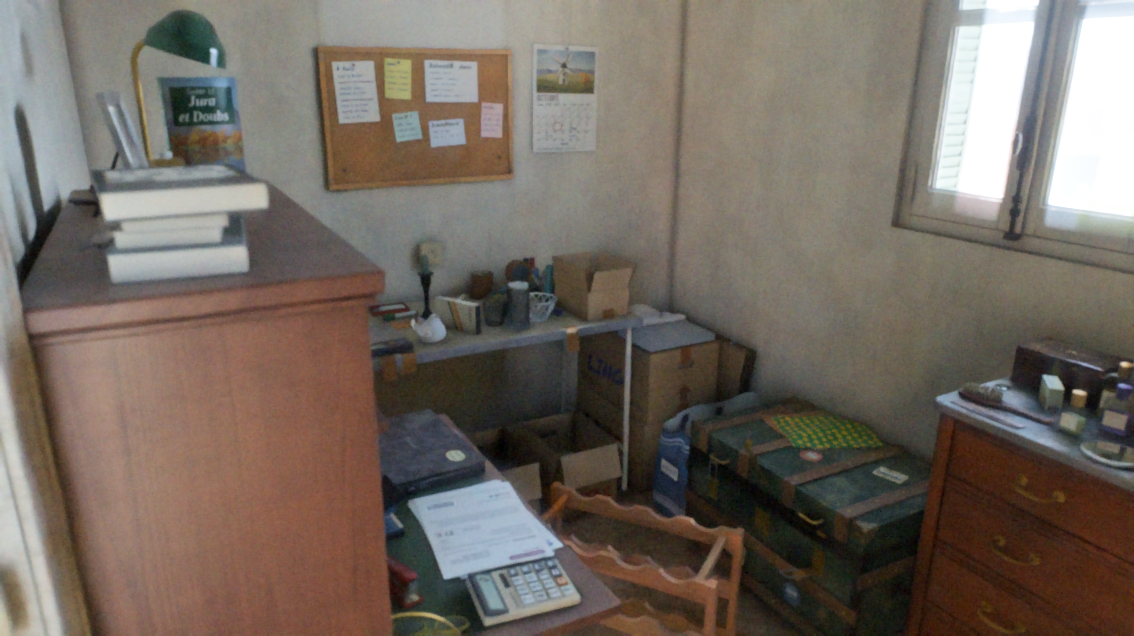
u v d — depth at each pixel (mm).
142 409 867
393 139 2914
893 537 2108
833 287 2833
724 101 3215
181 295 841
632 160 3443
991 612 1888
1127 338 1985
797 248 2965
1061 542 1714
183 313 846
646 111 3409
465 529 1544
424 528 1554
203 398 895
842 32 2639
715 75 3242
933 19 2369
